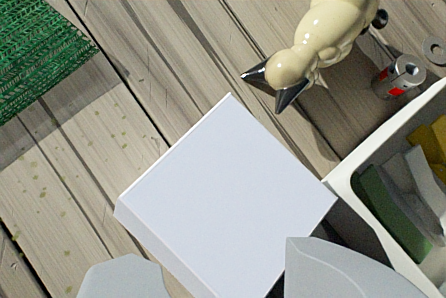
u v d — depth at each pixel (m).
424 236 0.337
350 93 0.388
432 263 0.351
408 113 0.334
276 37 0.384
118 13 0.344
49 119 0.302
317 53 0.338
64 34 0.323
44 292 0.273
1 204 0.277
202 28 0.364
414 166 0.346
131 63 0.334
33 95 0.295
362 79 0.397
